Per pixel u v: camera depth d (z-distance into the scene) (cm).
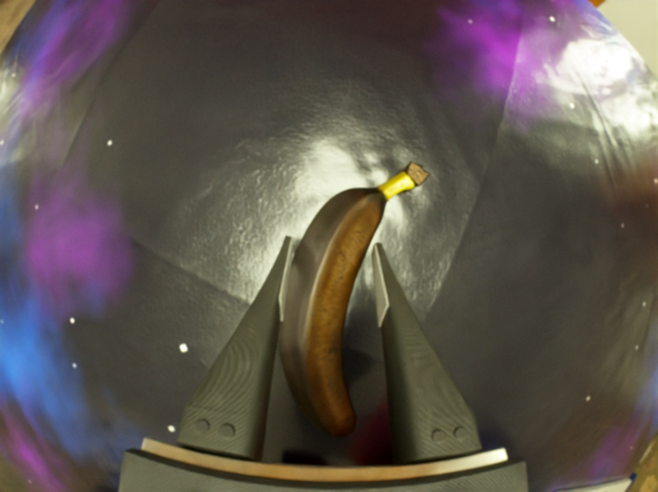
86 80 17.2
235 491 5.1
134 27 17.3
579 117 19.0
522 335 18.8
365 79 18.2
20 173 17.0
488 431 18.9
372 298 18.3
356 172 18.2
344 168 18.2
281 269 12.9
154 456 5.5
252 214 18.0
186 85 17.7
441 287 18.5
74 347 17.4
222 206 17.9
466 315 18.6
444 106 18.4
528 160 18.7
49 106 17.0
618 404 19.8
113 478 17.6
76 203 17.4
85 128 17.3
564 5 19.0
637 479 64.8
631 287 19.5
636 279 19.5
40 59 16.8
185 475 5.2
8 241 17.0
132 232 17.7
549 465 19.4
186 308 17.9
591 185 19.1
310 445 18.3
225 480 5.3
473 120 18.5
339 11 18.1
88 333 17.5
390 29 18.2
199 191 17.8
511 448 19.0
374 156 18.3
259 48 17.9
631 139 19.4
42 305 17.3
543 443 19.2
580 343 19.2
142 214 17.7
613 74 19.3
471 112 18.5
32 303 17.2
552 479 19.5
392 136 18.3
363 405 18.4
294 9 17.9
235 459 6.7
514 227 18.7
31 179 17.1
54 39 16.8
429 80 18.4
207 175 17.8
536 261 18.8
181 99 17.7
